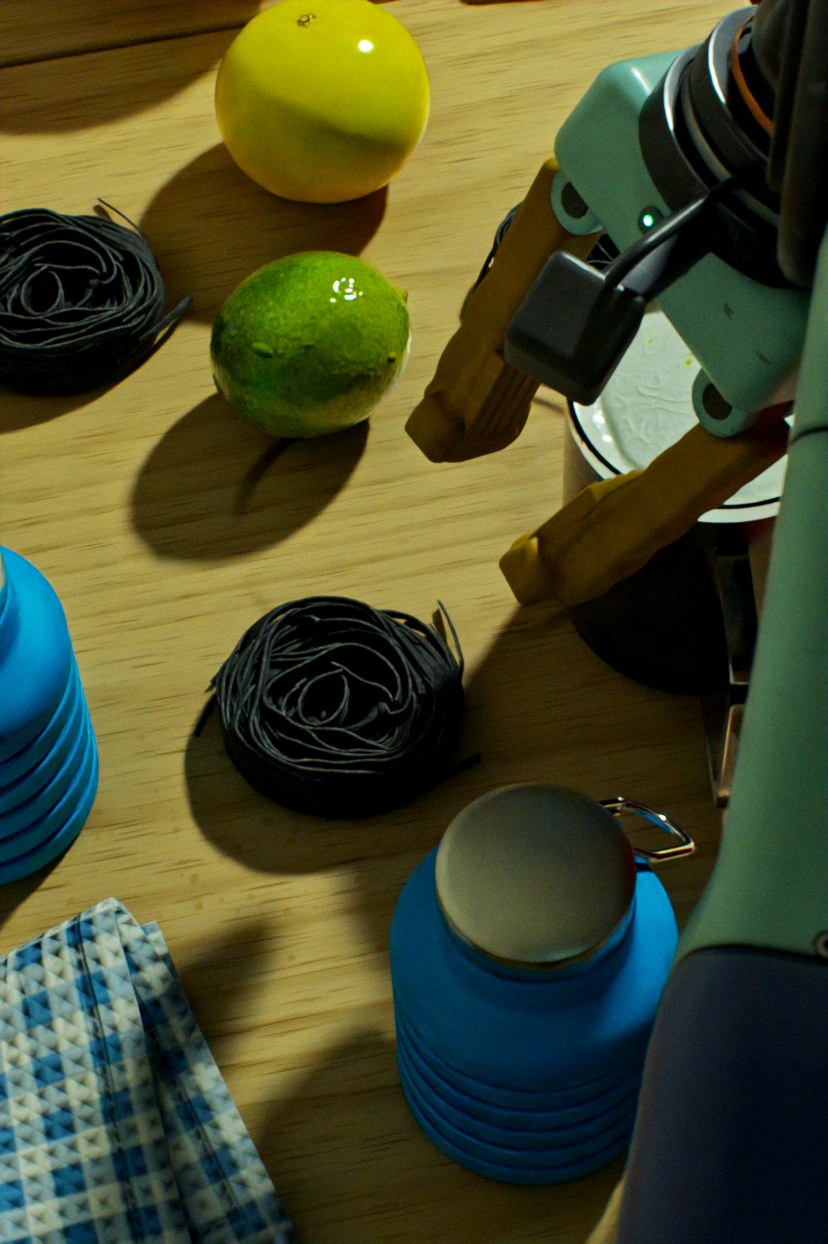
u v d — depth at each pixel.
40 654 0.753
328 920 0.800
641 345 0.792
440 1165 0.758
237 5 1.004
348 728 0.815
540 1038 0.685
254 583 0.865
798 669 0.367
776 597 0.372
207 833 0.817
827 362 0.372
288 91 0.899
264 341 0.852
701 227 0.623
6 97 0.982
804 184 0.378
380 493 0.882
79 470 0.891
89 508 0.883
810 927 0.360
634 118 0.650
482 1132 0.726
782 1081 0.354
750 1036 0.355
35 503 0.885
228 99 0.914
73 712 0.780
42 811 0.787
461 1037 0.689
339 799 0.808
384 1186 0.755
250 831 0.817
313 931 0.798
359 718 0.826
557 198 0.691
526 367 0.608
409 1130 0.764
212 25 1.000
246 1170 0.743
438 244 0.938
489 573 0.864
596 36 0.989
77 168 0.963
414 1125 0.765
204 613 0.860
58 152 0.967
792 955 0.359
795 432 0.376
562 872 0.670
